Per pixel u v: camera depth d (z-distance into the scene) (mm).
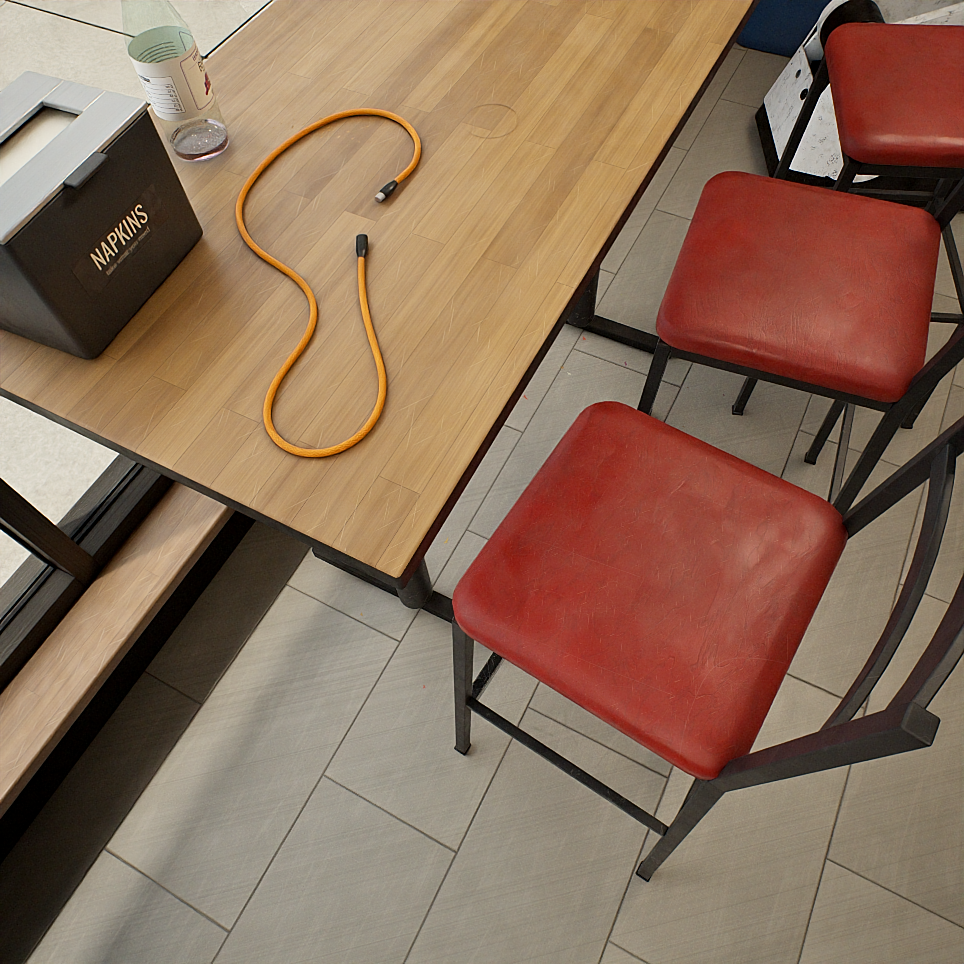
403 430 675
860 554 1724
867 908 1371
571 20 1000
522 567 914
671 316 1116
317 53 986
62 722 1303
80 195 650
